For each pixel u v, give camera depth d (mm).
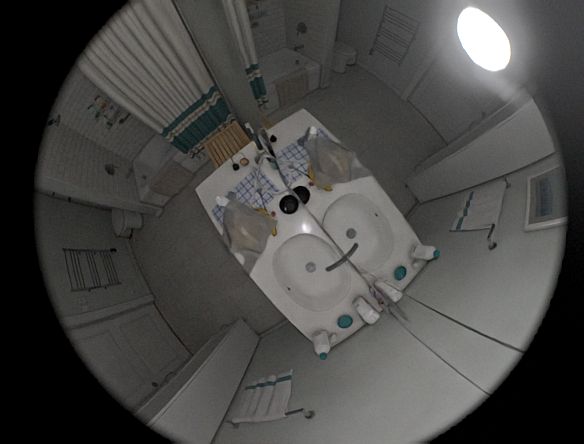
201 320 1492
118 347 473
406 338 440
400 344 434
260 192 836
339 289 847
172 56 514
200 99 991
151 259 1616
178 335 1431
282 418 262
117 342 509
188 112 1012
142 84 510
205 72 839
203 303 1533
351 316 728
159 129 905
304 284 927
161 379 627
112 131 869
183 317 1489
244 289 1567
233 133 1202
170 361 983
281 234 807
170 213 1714
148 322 1172
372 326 671
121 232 1265
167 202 1739
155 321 1294
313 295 897
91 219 988
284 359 819
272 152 788
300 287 915
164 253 1631
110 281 935
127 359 461
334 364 560
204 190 852
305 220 815
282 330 1309
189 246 1646
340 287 852
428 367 238
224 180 858
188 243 1651
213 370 628
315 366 614
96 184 686
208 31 352
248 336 1262
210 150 1189
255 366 866
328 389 406
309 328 722
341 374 467
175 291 1550
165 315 1481
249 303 1540
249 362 964
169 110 858
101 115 605
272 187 843
